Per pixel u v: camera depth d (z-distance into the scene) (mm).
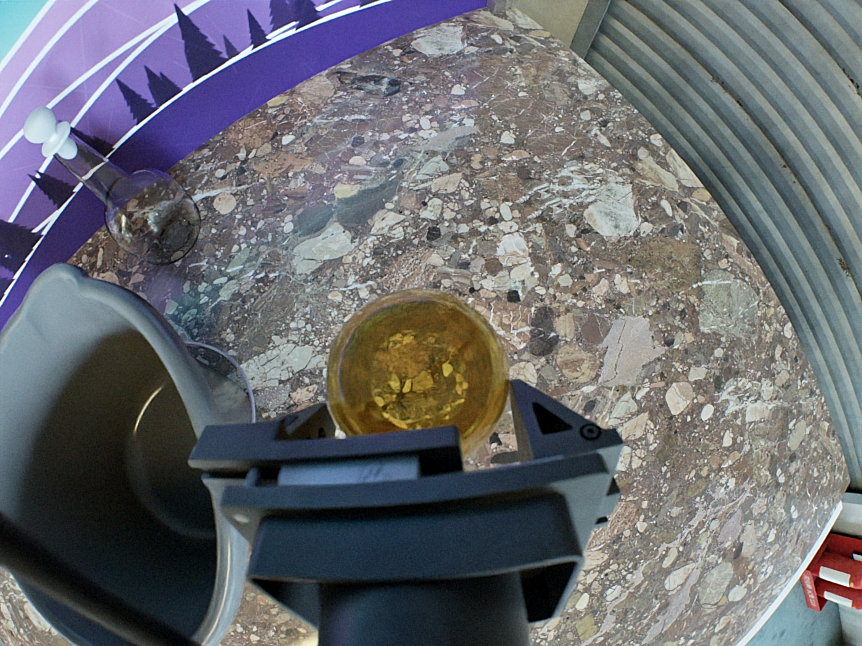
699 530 424
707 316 488
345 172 515
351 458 101
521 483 85
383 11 505
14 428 241
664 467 444
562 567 87
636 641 387
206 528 409
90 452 349
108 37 265
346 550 79
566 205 514
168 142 472
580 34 973
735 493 434
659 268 500
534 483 84
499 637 65
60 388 301
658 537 423
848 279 630
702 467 443
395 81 553
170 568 327
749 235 918
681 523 427
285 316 473
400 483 90
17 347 232
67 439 316
